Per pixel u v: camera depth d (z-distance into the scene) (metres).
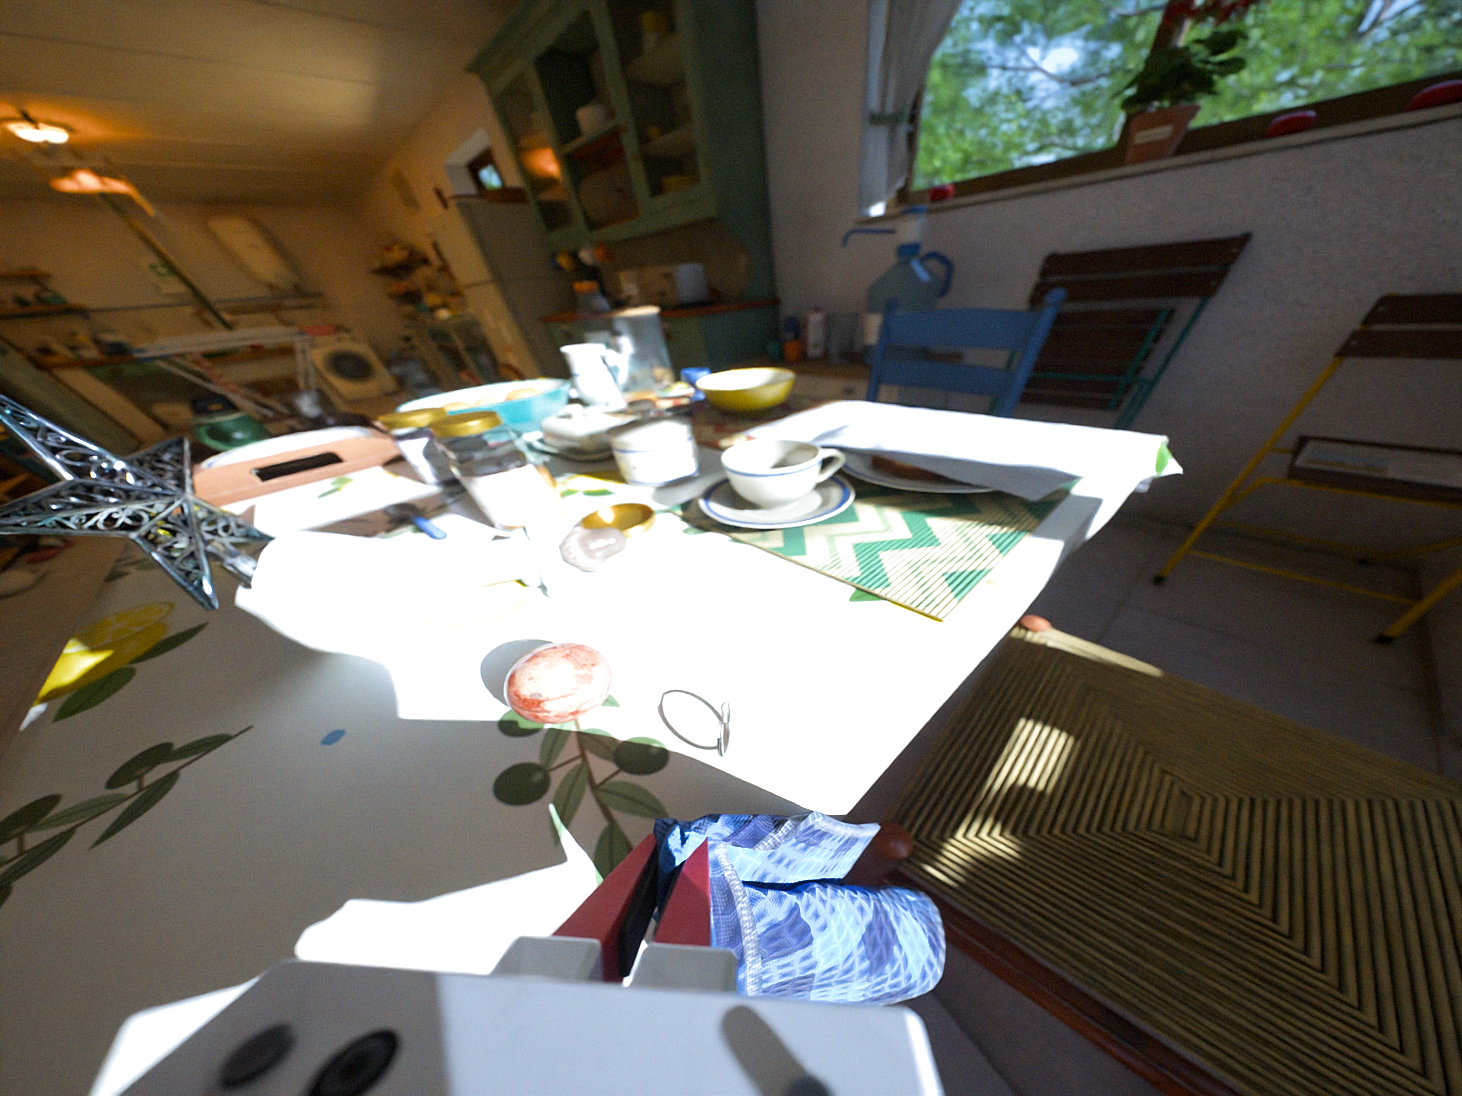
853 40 1.254
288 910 0.159
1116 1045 0.440
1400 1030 0.276
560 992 0.059
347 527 0.453
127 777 0.214
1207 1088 0.342
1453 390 0.958
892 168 1.412
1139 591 1.190
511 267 2.470
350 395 5.241
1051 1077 0.504
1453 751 0.768
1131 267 1.139
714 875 0.117
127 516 0.296
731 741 0.202
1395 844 0.356
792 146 1.532
